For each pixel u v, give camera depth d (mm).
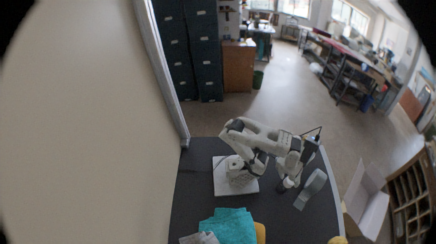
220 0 1093
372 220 581
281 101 1805
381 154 1112
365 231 562
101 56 134
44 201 57
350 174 1075
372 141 1266
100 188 151
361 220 727
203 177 473
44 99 61
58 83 76
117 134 197
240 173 410
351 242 670
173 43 1223
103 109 161
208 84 1624
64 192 88
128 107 224
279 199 404
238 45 1329
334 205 354
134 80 232
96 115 148
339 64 1608
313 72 2425
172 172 446
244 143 284
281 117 1620
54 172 78
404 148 1023
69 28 59
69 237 75
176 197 436
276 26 3731
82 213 108
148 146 302
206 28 1051
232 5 1155
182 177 477
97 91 143
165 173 391
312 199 385
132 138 241
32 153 50
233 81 1757
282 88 2002
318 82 2159
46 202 59
